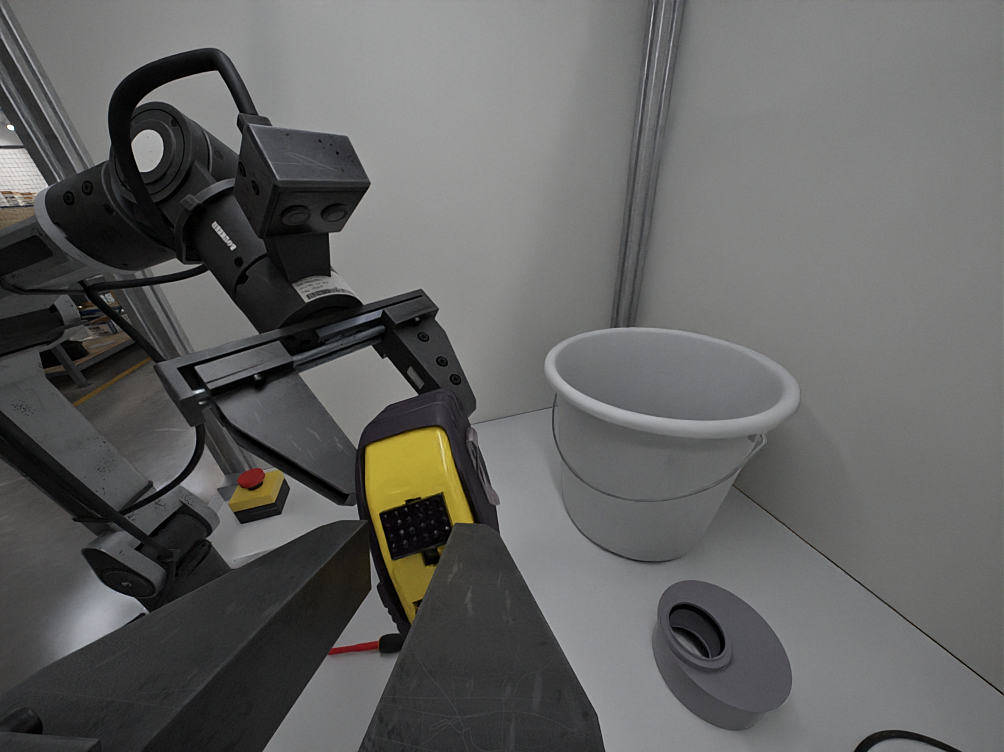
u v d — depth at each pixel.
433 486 0.122
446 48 0.494
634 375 0.586
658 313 0.693
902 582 0.394
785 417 0.324
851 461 0.420
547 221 0.648
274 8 0.430
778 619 0.405
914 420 0.359
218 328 0.575
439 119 0.529
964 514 0.337
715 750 0.313
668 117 0.584
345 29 0.456
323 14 0.444
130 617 1.197
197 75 0.437
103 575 0.352
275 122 0.478
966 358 0.318
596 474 0.427
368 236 0.575
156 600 0.403
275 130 0.121
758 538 0.501
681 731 0.326
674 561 0.478
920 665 0.358
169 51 0.422
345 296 0.184
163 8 0.405
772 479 0.523
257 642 0.065
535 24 0.510
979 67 0.283
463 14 0.482
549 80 0.546
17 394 0.294
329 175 0.133
